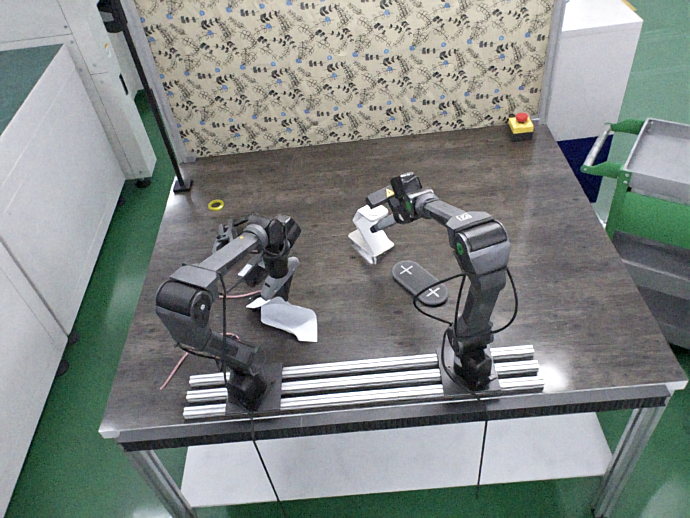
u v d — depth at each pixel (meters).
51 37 2.752
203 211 1.909
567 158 2.510
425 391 1.312
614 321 1.425
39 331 2.260
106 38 2.913
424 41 1.877
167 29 1.820
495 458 1.773
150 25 1.810
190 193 1.990
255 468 1.827
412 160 2.000
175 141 2.074
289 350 1.460
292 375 1.394
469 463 1.770
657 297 2.355
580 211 1.726
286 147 2.135
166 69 1.911
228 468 1.836
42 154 2.438
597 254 1.593
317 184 1.954
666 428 2.032
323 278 1.631
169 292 1.015
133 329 1.564
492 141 2.034
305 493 1.753
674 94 3.568
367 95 2.002
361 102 2.019
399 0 1.785
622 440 1.553
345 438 1.870
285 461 1.834
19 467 2.039
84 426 2.275
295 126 2.075
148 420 1.354
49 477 2.133
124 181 3.286
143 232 3.113
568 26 2.136
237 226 1.836
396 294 1.560
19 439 2.057
